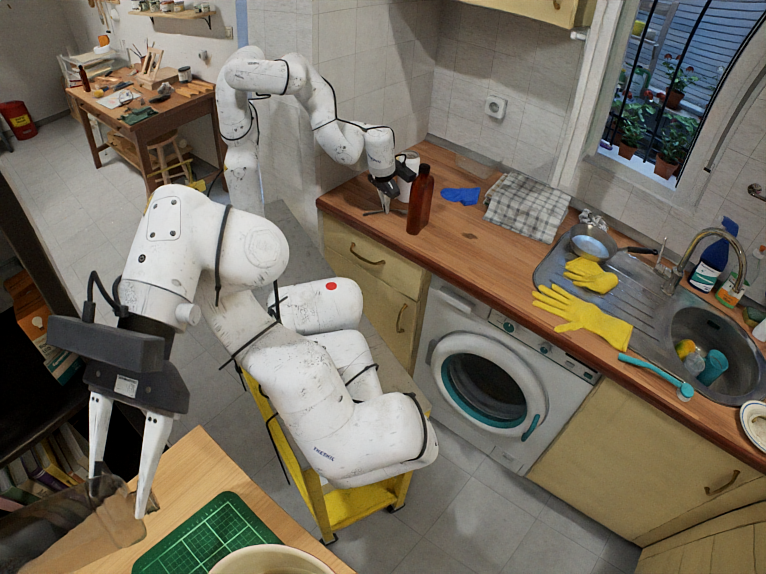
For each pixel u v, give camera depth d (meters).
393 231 1.310
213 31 2.250
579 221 1.417
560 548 1.447
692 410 0.896
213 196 2.974
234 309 0.508
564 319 1.096
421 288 1.377
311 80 0.991
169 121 2.337
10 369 0.607
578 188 1.440
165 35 2.619
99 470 0.331
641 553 1.276
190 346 2.059
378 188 1.274
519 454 1.579
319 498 1.025
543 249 1.294
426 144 1.727
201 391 1.887
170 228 0.364
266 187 1.581
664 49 2.626
